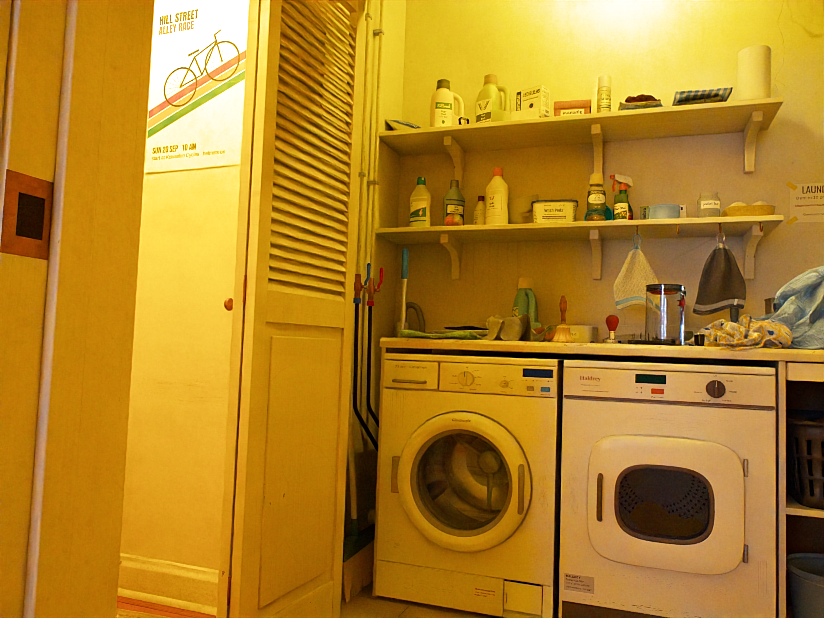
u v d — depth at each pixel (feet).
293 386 5.808
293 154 5.787
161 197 7.395
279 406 5.619
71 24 1.630
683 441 6.120
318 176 6.169
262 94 5.409
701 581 6.082
